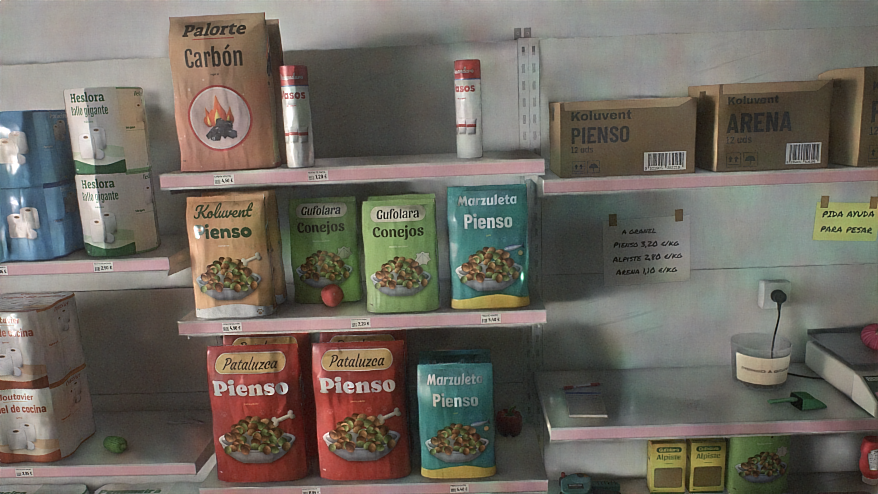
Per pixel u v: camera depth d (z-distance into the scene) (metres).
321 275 1.941
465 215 1.794
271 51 1.872
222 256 1.819
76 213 1.940
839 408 1.869
